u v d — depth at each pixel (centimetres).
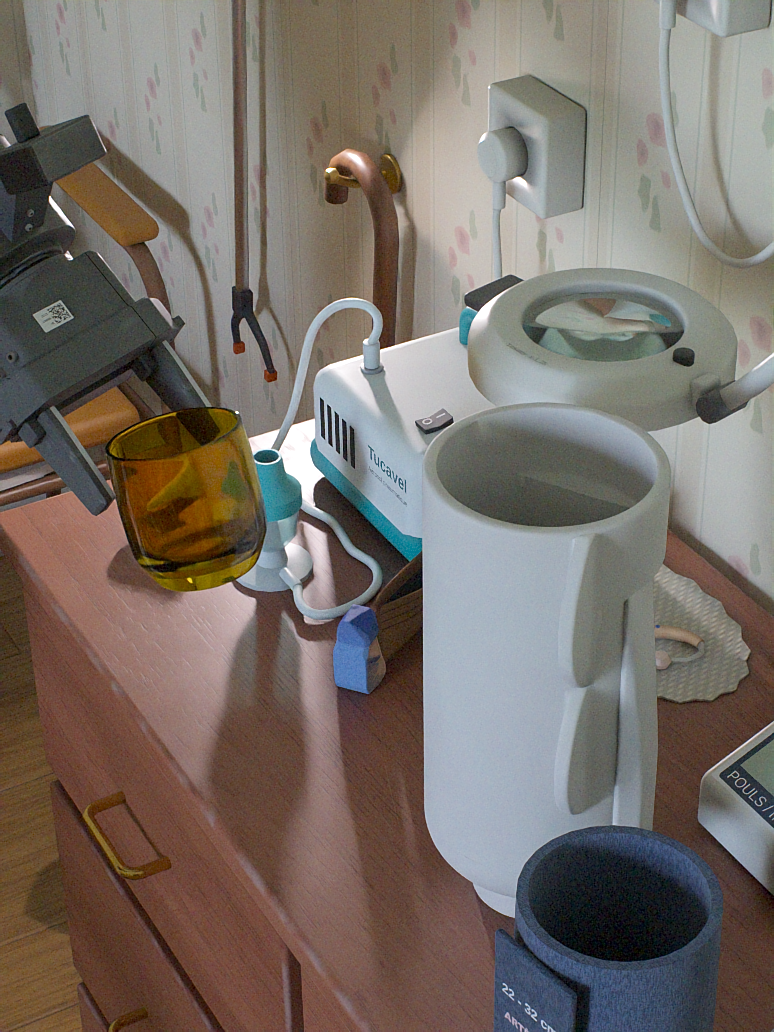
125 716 146.9
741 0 134.2
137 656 150.3
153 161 241.6
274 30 203.0
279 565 157.6
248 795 138.0
